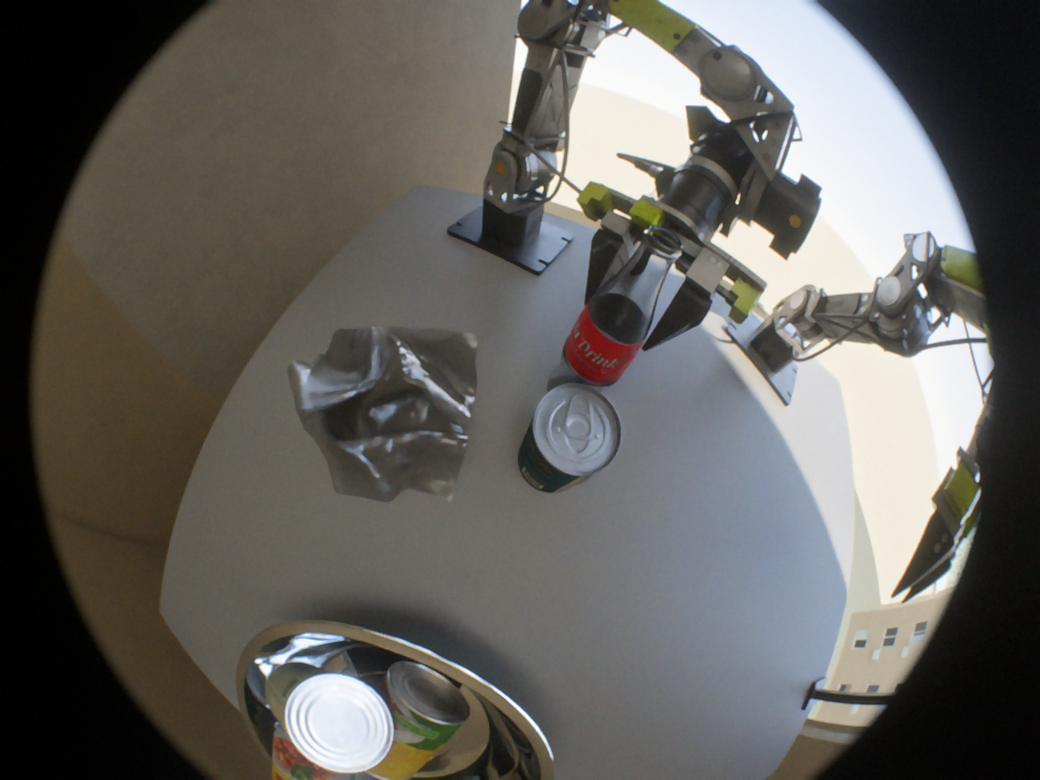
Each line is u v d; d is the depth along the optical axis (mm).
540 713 170
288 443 264
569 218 1784
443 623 210
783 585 226
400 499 257
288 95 305
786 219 121
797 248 128
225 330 479
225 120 207
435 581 227
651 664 195
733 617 214
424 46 525
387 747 83
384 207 896
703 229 159
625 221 189
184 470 405
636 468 292
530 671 194
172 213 214
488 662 196
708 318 413
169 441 353
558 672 194
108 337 145
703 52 75
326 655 168
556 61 160
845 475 306
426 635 202
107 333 140
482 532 252
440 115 865
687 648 201
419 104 724
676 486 286
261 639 111
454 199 487
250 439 257
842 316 180
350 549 229
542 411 204
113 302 140
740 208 144
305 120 401
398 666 161
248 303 527
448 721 119
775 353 352
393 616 206
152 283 231
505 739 139
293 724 57
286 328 329
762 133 117
